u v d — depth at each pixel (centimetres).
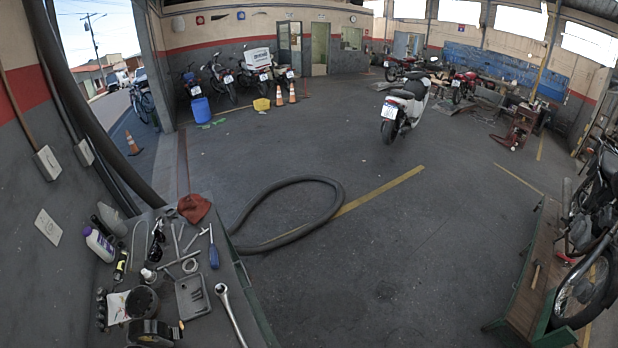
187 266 59.7
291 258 155.3
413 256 150.2
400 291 127.4
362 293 129.4
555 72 345.1
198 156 283.8
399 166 254.6
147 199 81.2
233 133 342.1
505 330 84.2
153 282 52.9
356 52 773.3
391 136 292.7
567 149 314.1
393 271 141.3
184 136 343.3
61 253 37.4
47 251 31.6
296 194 216.4
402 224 178.6
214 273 58.6
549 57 345.8
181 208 71.5
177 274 56.8
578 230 71.1
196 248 65.9
